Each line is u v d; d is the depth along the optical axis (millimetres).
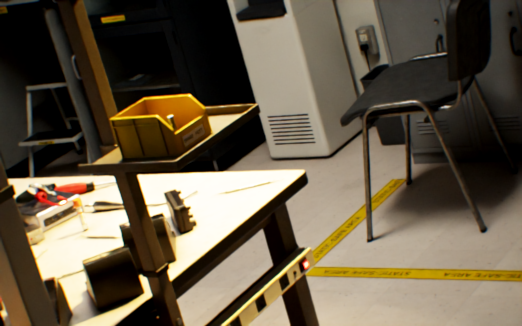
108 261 2611
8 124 6494
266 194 2984
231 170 5843
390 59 5147
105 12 5897
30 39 6626
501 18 4817
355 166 5463
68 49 6000
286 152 5735
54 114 6749
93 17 5740
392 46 5117
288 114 5642
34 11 6653
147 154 2367
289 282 3011
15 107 6534
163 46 6304
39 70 6671
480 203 4748
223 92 5800
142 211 2539
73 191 3333
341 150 5699
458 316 3983
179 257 2766
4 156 6468
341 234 4822
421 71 4771
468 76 4642
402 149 5504
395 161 5391
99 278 2600
